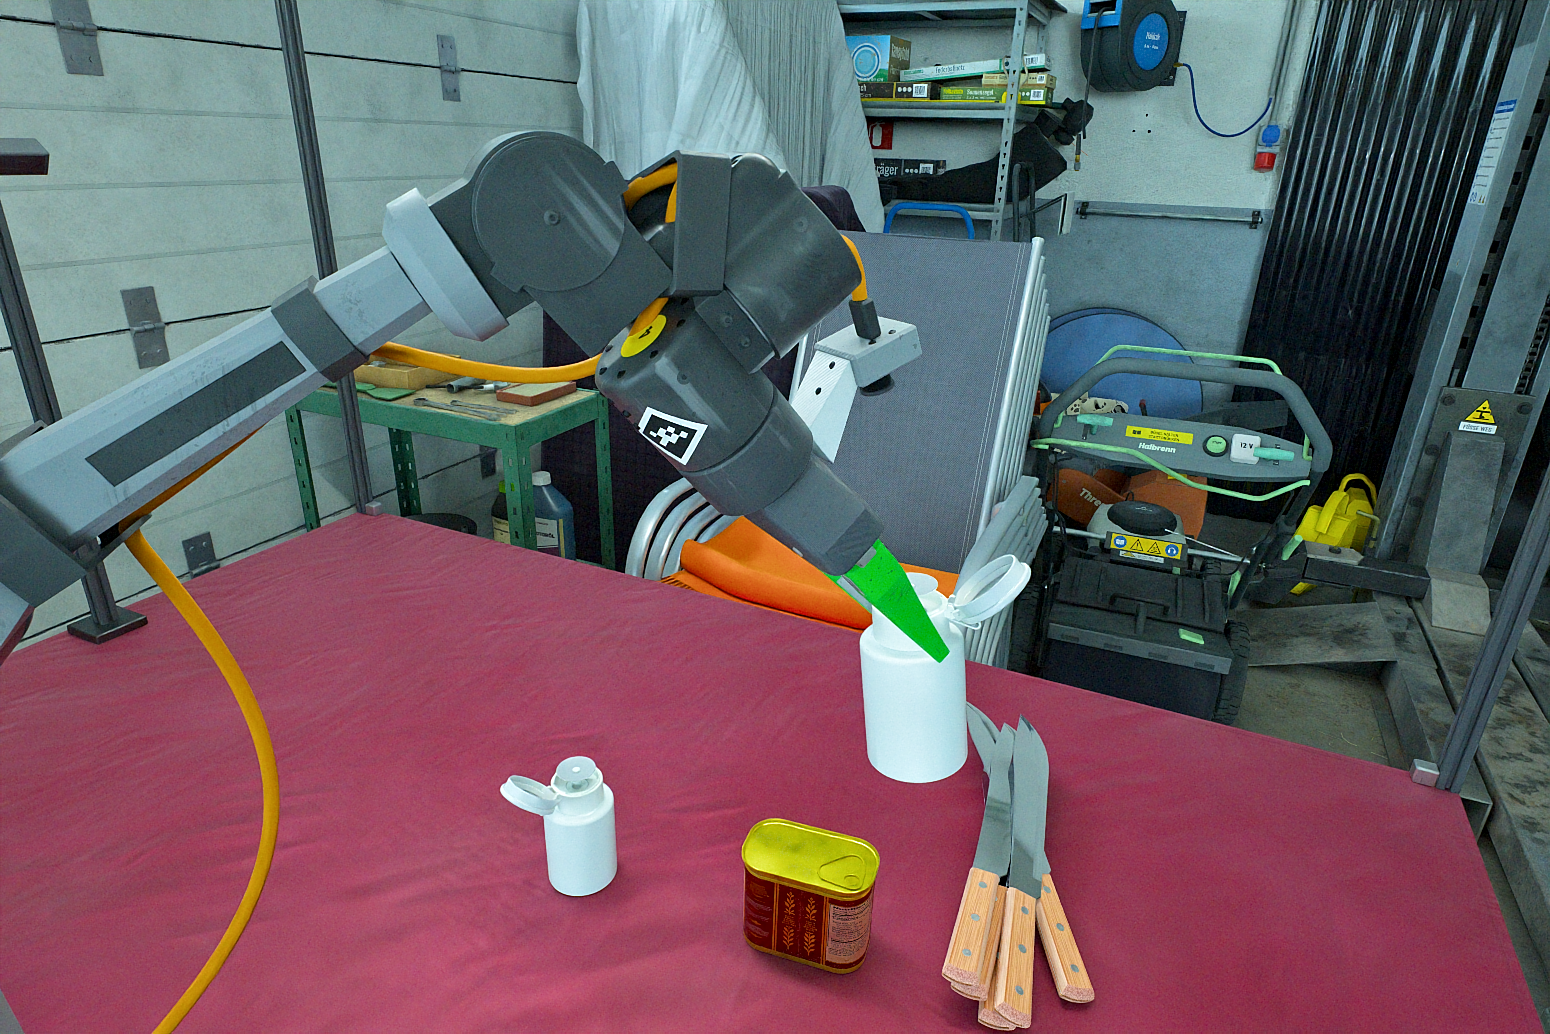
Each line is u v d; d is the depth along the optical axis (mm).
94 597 1077
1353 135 3273
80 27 1539
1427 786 898
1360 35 3193
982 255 1738
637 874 762
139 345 1732
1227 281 3665
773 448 376
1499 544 3387
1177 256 3710
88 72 1572
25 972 658
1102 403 3399
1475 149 3144
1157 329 3778
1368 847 816
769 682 1038
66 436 290
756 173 337
